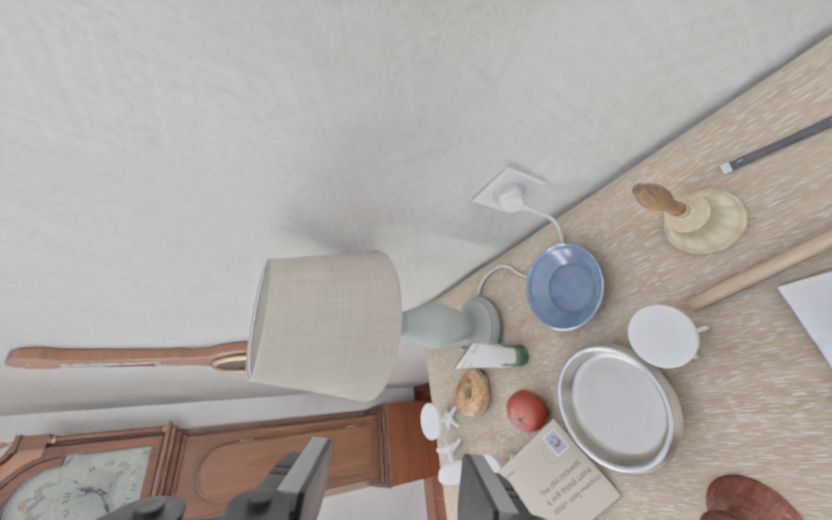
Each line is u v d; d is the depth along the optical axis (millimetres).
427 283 801
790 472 311
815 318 308
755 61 372
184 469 1498
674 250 422
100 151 356
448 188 494
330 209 498
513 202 486
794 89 352
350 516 1935
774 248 345
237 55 291
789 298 324
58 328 732
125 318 735
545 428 489
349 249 609
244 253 571
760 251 354
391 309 456
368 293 455
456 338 615
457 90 352
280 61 300
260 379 427
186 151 371
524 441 563
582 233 536
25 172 366
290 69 308
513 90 361
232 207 464
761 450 329
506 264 668
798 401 314
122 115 324
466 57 321
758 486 321
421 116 374
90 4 246
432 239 619
